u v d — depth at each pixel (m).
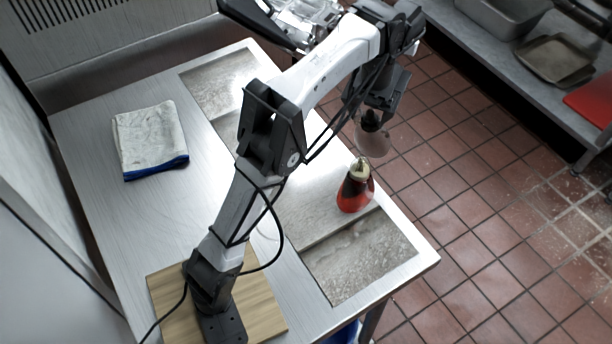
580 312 1.759
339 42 0.657
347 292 0.900
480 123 2.314
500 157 2.189
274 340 0.851
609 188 2.085
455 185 2.098
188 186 1.050
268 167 0.657
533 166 2.158
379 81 0.811
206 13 1.290
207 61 1.289
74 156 1.101
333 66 0.644
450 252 1.905
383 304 1.165
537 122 2.316
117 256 0.950
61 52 1.141
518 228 1.969
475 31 2.391
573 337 1.705
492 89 2.452
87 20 1.120
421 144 2.237
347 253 0.949
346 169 1.072
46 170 1.009
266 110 0.654
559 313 1.757
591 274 1.847
